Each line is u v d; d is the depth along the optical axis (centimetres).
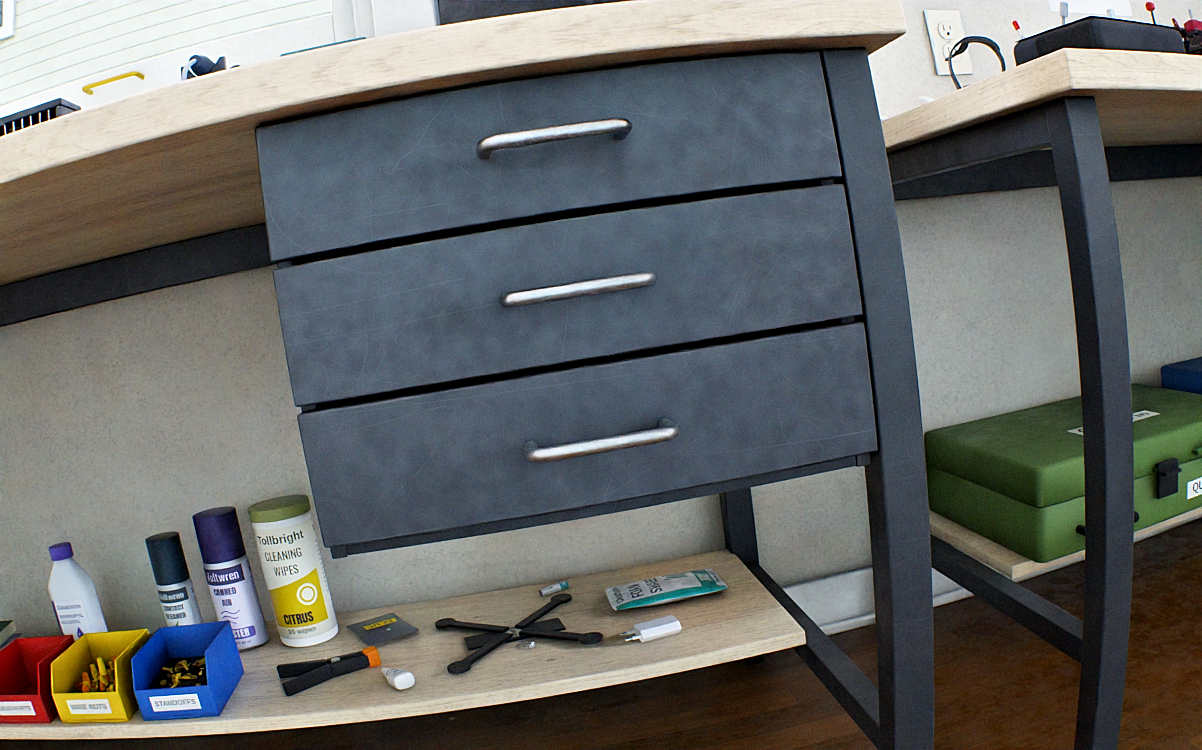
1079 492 99.4
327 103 59.0
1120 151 130.4
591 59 60.1
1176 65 67.7
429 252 62.1
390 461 63.2
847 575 137.2
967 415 138.4
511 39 58.2
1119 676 77.6
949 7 131.6
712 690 125.7
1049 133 74.9
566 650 103.4
